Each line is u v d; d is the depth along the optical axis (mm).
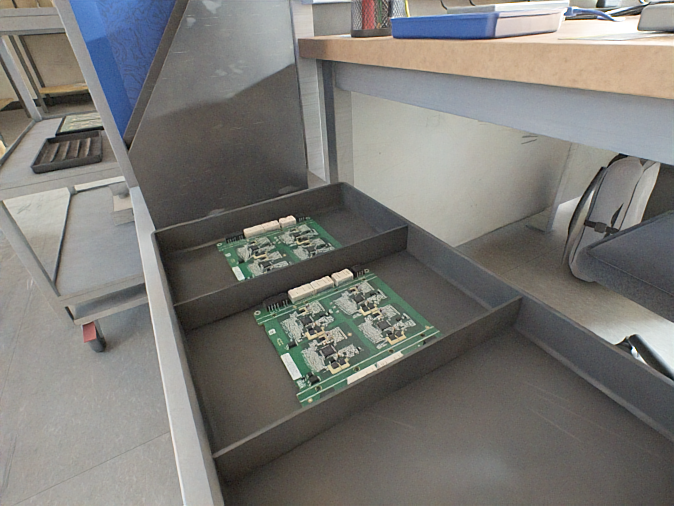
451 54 365
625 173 978
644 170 977
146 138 463
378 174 896
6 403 901
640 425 243
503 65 320
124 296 1030
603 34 314
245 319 351
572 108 314
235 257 441
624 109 281
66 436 818
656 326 1000
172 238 450
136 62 513
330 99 670
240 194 563
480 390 272
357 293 370
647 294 468
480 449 235
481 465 227
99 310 984
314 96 721
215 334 336
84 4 461
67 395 912
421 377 284
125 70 511
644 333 981
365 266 415
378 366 286
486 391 271
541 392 267
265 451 227
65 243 1168
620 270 497
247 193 568
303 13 642
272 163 568
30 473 753
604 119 295
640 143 279
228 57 470
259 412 266
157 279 420
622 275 492
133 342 1055
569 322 276
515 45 305
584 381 273
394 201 965
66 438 814
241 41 470
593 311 1062
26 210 1910
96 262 1061
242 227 491
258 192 577
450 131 949
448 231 1138
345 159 731
